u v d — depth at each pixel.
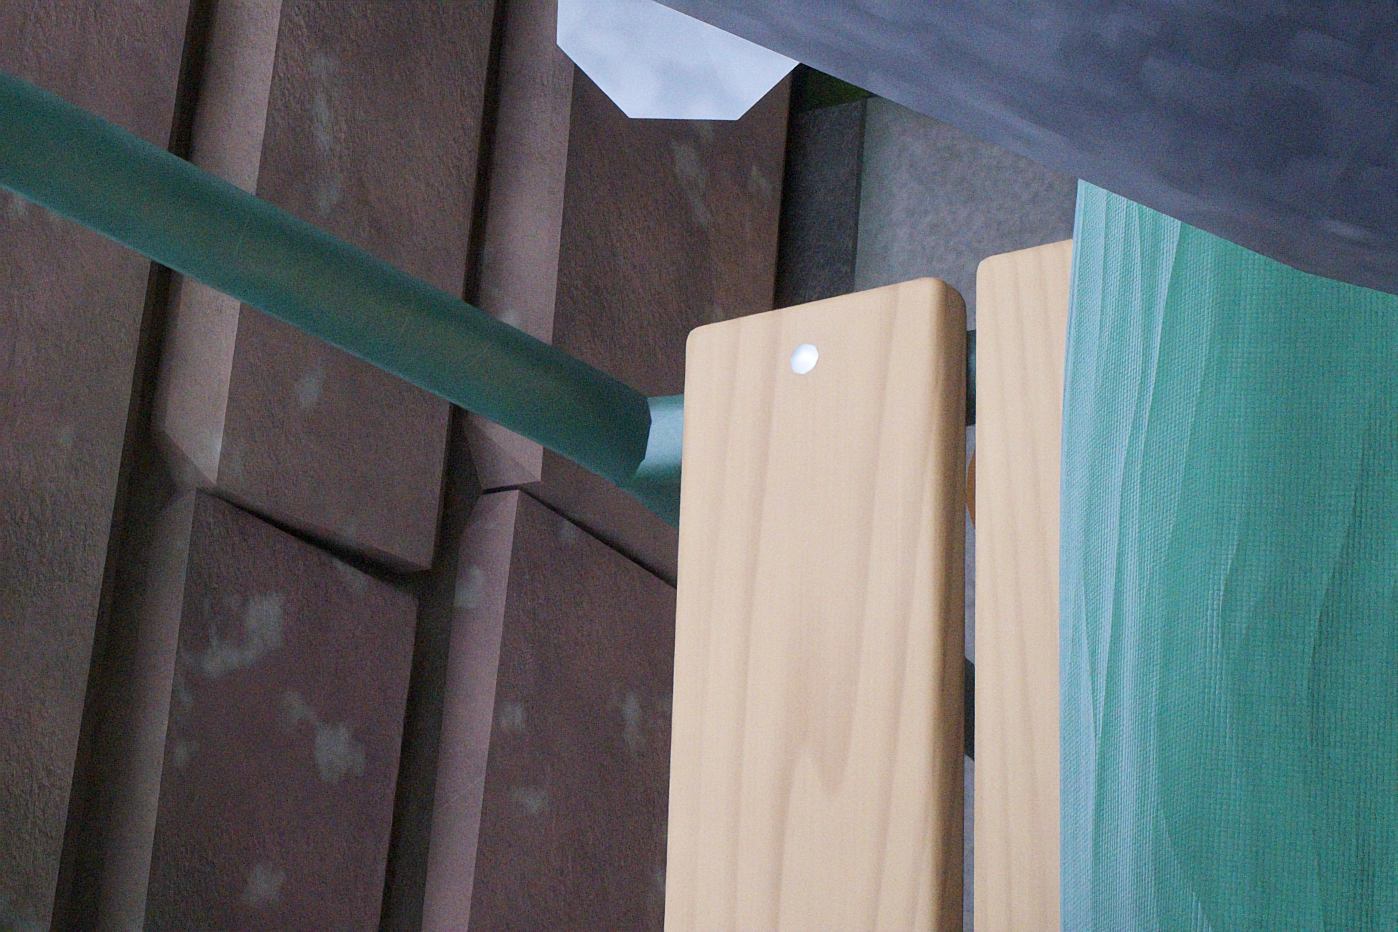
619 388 0.812
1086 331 0.382
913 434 0.749
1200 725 0.337
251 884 1.051
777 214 1.335
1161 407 0.360
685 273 1.273
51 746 0.985
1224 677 0.338
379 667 1.110
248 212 0.730
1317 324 0.350
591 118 1.228
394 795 1.108
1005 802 0.701
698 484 0.781
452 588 1.162
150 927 1.010
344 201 1.118
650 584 1.230
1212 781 0.335
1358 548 0.340
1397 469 0.342
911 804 0.718
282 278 0.737
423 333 0.765
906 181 1.330
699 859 0.746
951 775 0.723
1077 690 0.367
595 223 1.221
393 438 1.124
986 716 0.711
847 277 1.340
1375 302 0.349
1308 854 0.330
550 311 1.189
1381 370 0.347
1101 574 0.365
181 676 1.037
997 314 0.743
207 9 1.100
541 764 1.162
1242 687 0.338
